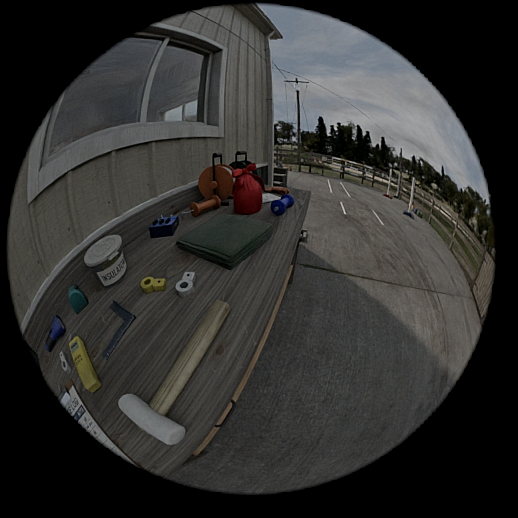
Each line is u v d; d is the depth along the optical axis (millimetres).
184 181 885
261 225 587
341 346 1016
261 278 436
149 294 372
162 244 575
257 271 459
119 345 231
